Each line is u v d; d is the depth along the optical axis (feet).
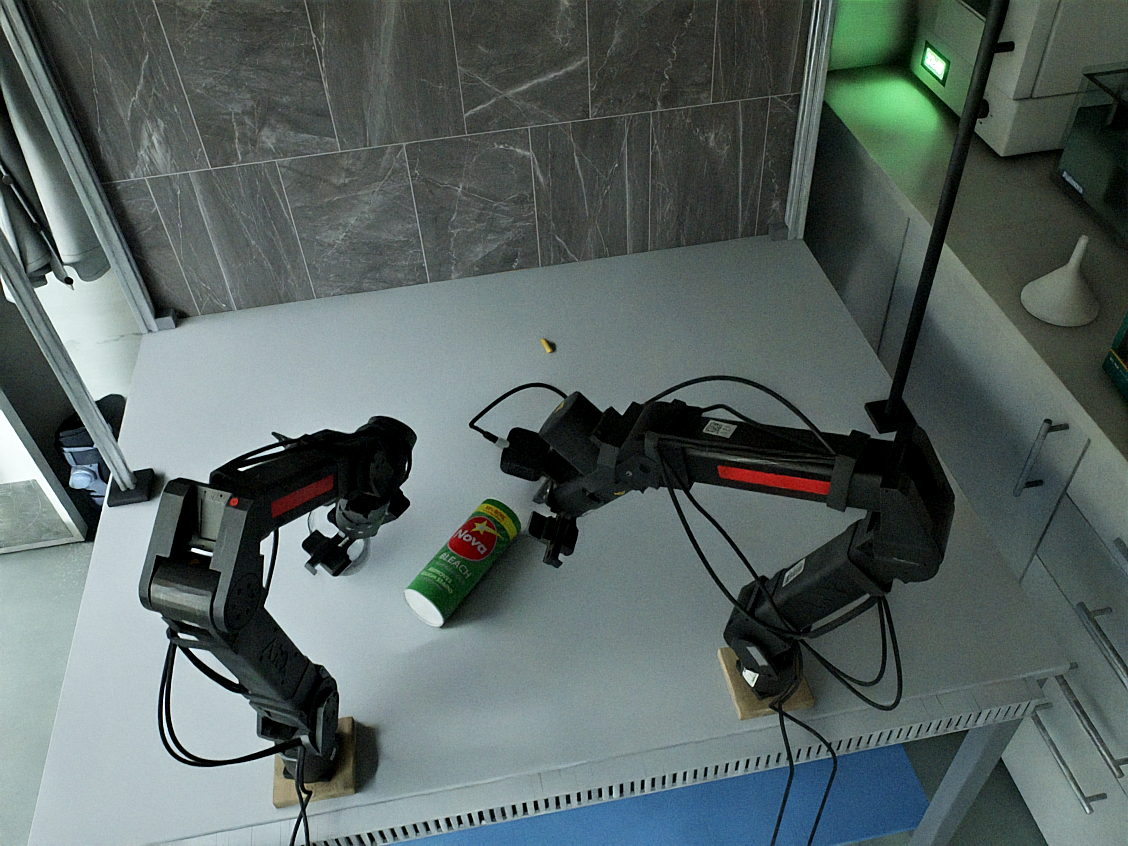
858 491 2.729
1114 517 4.415
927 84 6.536
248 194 5.168
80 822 3.475
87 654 3.994
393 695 3.795
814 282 5.601
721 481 2.957
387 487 3.563
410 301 5.650
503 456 3.295
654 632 3.948
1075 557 4.766
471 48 4.833
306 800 3.411
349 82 4.842
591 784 3.506
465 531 4.108
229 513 2.599
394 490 3.612
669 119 5.306
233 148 4.973
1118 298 4.891
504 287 5.705
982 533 4.232
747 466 2.862
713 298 5.535
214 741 3.685
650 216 5.729
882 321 6.517
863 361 5.085
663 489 4.506
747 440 2.894
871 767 5.411
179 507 2.635
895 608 3.975
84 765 3.635
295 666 3.125
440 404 4.998
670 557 4.220
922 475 2.874
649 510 4.418
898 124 6.294
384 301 5.662
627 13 4.849
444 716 3.719
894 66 6.912
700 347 5.229
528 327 5.423
